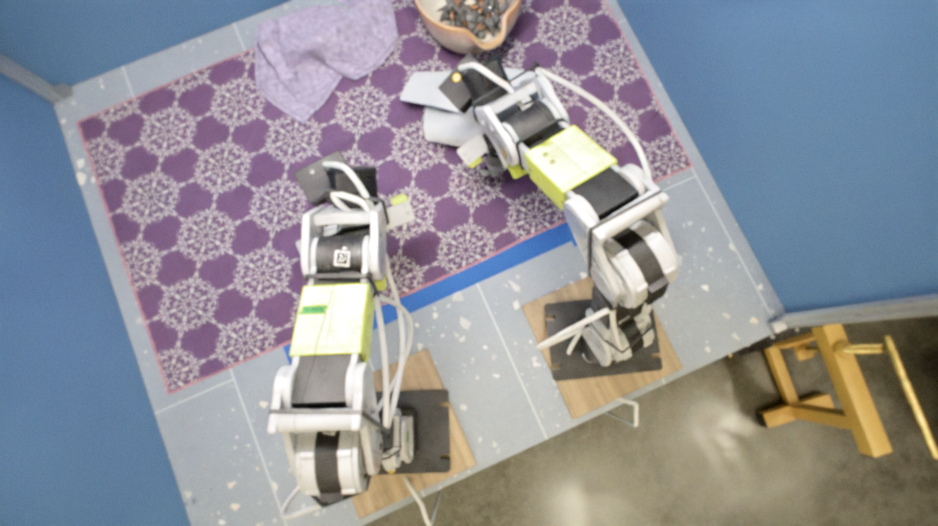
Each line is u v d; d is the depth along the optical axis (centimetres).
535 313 84.5
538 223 88.0
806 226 72.5
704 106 83.2
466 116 86.2
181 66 92.9
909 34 48.6
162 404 83.0
